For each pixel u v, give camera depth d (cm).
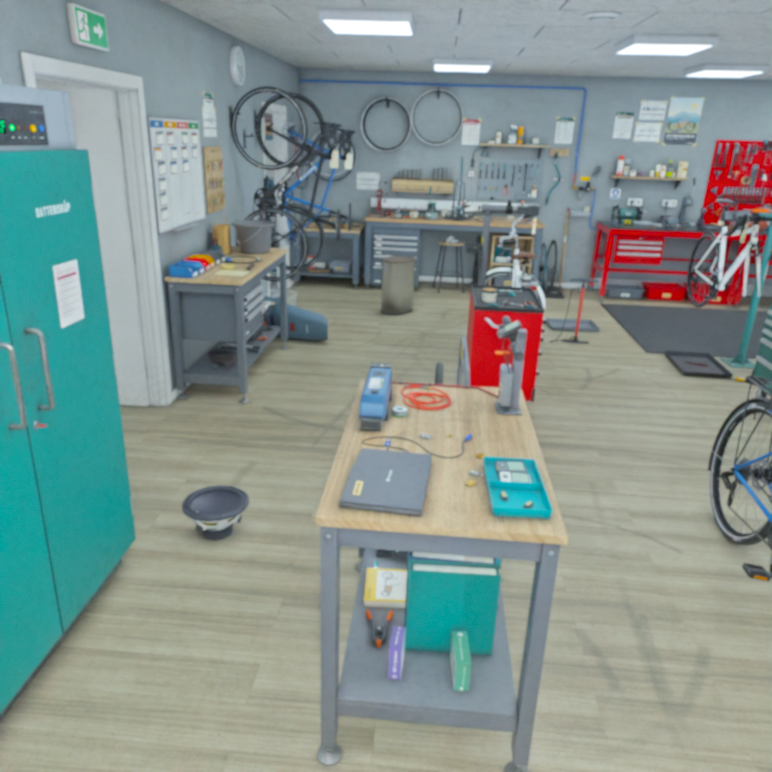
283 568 295.8
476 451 211.9
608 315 752.0
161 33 422.0
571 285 883.7
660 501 362.8
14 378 192.8
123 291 432.2
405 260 706.4
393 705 196.1
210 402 473.2
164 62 428.8
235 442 413.7
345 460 203.0
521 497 184.7
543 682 238.9
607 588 290.4
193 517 301.4
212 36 512.9
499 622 229.9
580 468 396.2
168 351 462.2
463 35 513.6
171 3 427.7
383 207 869.3
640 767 208.2
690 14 406.3
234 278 448.4
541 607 177.7
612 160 825.6
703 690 238.3
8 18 276.2
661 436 443.8
